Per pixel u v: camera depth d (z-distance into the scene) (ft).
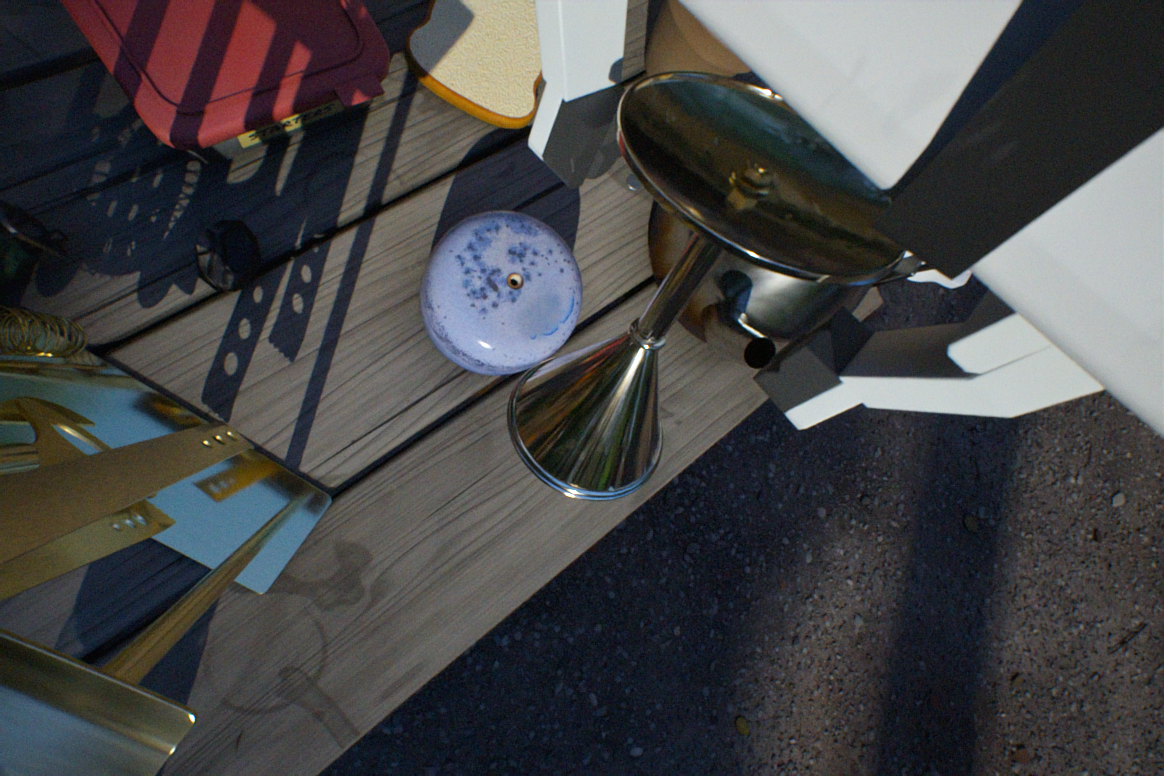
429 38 1.264
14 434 1.026
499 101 1.314
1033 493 5.609
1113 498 5.981
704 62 1.298
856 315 1.722
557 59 0.320
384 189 1.265
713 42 1.210
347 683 1.204
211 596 0.695
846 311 0.334
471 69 1.294
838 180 0.341
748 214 0.301
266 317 1.176
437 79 1.267
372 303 1.248
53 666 0.311
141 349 1.101
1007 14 0.165
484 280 1.059
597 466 0.534
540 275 1.095
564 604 3.948
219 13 1.011
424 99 1.302
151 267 1.111
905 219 0.210
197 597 0.663
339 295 1.226
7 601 1.025
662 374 1.487
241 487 1.141
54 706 0.318
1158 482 6.246
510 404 0.589
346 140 1.241
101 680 0.316
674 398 1.497
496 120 1.327
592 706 3.991
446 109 1.319
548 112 0.350
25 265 1.005
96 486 0.560
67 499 0.513
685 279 0.384
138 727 0.329
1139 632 5.989
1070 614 5.699
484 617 1.308
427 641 1.263
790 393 0.334
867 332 0.330
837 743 4.685
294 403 1.189
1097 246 0.178
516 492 1.344
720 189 0.309
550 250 1.111
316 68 1.055
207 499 1.120
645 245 1.484
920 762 4.988
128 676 0.478
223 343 1.148
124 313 1.094
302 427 1.192
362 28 1.092
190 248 1.134
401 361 1.265
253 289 1.170
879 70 0.192
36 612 1.037
